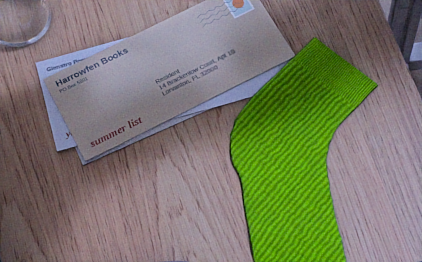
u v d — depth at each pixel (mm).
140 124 1069
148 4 1129
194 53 1098
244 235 1018
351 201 1026
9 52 1116
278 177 1035
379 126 1056
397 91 1070
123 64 1098
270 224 1015
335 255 999
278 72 1080
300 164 1039
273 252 1004
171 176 1048
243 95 1076
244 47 1097
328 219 1015
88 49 1109
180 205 1035
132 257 1016
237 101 1076
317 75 1078
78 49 1112
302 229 1009
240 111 1072
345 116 1059
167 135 1066
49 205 1043
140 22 1121
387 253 1003
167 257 1014
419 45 1830
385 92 1070
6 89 1098
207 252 1014
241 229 1021
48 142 1071
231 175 1044
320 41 1093
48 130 1076
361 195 1028
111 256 1018
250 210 1023
